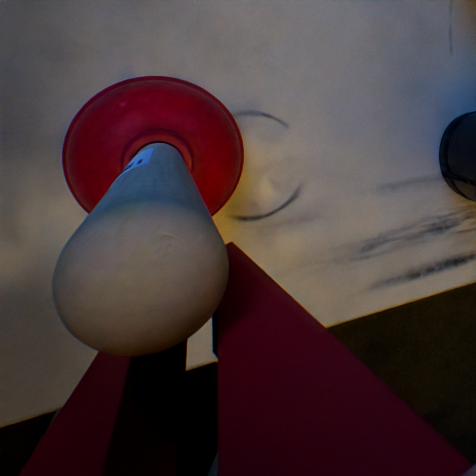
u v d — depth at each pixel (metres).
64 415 0.073
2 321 0.280
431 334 1.594
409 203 0.394
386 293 0.388
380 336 1.513
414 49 0.392
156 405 0.075
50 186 0.288
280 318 0.073
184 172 0.132
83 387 0.078
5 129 0.278
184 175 0.122
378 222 0.383
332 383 0.058
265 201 0.344
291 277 0.354
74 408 0.074
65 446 0.067
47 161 0.287
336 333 1.449
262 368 0.065
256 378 0.064
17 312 0.283
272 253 0.347
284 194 0.350
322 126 0.360
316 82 0.357
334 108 0.364
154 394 0.076
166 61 0.313
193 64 0.320
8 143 0.279
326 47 0.360
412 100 0.392
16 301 0.283
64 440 0.068
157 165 0.123
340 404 0.054
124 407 0.071
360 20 0.371
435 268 0.407
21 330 0.285
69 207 0.293
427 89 0.398
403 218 0.393
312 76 0.356
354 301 0.376
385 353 1.522
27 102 0.282
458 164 0.370
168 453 0.075
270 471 0.050
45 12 0.284
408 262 0.396
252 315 0.077
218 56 0.327
